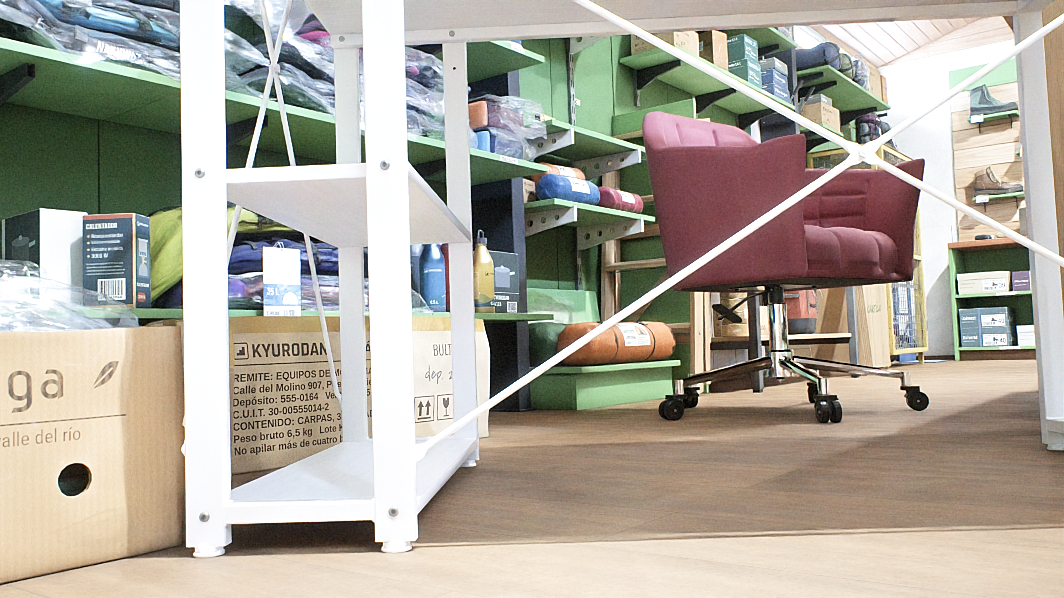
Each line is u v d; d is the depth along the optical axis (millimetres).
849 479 1222
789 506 1042
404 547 878
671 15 1499
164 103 1811
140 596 746
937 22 6198
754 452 1548
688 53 3616
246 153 2222
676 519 990
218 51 917
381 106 905
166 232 1762
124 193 1964
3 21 1504
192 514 888
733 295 3421
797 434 1811
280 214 1145
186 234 905
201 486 889
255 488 1015
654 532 926
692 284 2256
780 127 4795
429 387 1840
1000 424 1865
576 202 2863
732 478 1267
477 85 2860
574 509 1071
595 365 2847
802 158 2017
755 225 897
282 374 1577
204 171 907
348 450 1376
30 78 1546
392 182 900
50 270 1634
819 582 716
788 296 3887
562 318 3197
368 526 1012
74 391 863
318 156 2346
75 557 852
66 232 1661
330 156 2351
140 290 1656
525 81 3169
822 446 1599
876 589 690
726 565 780
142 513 907
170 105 1827
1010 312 5955
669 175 2275
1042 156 1468
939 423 1929
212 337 898
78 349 868
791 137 2018
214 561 865
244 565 844
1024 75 1477
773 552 821
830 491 1133
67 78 1630
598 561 811
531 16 1481
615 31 1511
